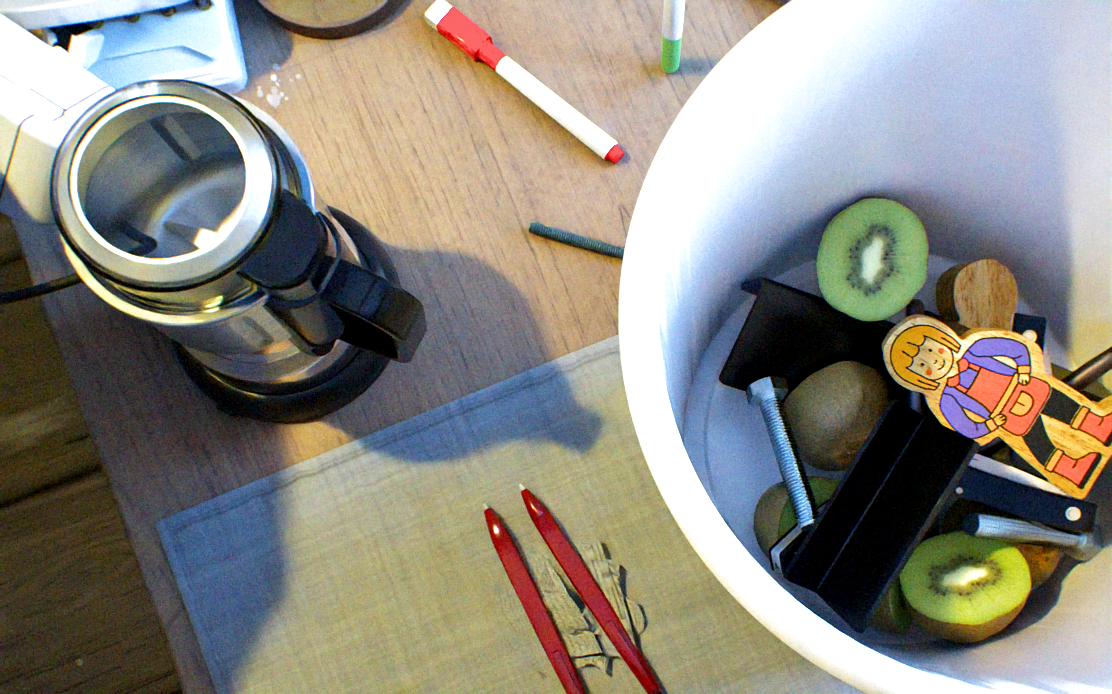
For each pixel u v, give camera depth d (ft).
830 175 2.040
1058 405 2.037
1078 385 2.124
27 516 5.151
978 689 1.433
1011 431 2.053
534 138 2.452
